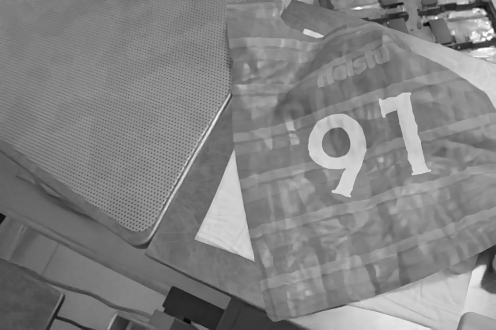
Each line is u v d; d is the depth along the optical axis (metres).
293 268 0.518
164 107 0.582
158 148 0.566
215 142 0.567
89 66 0.602
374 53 0.529
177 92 0.588
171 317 0.535
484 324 0.466
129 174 0.557
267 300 0.511
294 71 0.587
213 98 0.584
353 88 0.537
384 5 1.566
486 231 0.502
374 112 0.534
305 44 0.592
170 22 0.619
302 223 0.530
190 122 0.575
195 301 0.636
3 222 1.396
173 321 0.534
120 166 0.560
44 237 1.506
